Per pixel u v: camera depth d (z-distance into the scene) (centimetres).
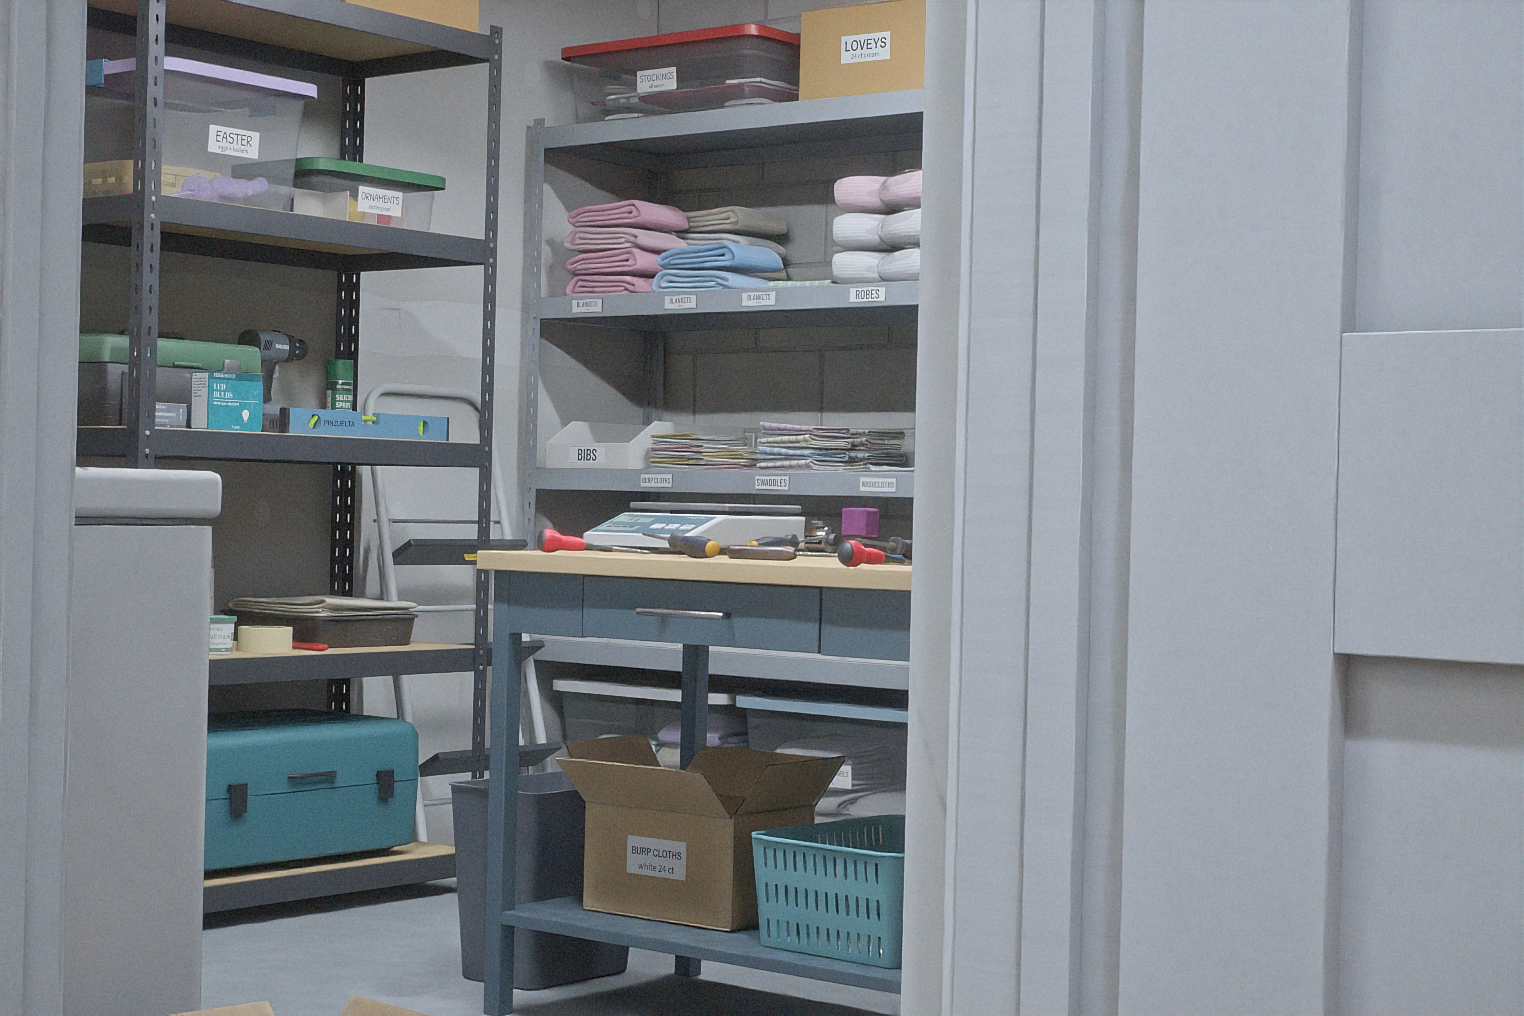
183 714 285.2
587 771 389.9
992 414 124.0
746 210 588.0
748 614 363.6
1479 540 102.8
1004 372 123.6
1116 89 119.8
